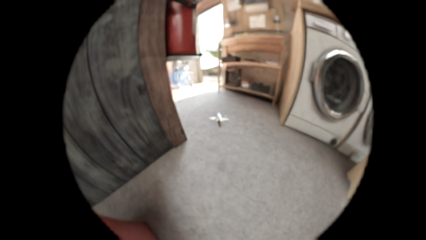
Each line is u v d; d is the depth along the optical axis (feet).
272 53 2.110
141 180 0.599
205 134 1.490
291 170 0.721
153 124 0.786
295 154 0.920
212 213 0.451
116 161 0.373
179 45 0.620
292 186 0.526
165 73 0.689
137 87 0.508
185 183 0.733
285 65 2.029
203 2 1.651
